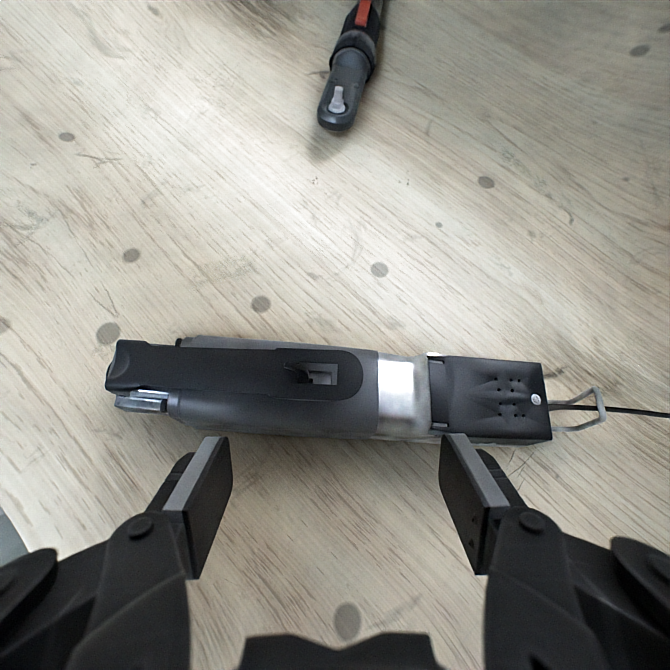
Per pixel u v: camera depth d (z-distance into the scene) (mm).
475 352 217
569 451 197
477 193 272
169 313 210
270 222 243
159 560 71
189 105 286
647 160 305
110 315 206
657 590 71
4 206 230
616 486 192
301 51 331
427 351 215
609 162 303
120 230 231
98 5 318
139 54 305
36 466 171
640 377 220
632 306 242
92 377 190
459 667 156
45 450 174
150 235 231
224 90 298
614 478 193
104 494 168
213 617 153
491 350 219
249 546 165
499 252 251
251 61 318
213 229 237
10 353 192
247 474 178
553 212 272
